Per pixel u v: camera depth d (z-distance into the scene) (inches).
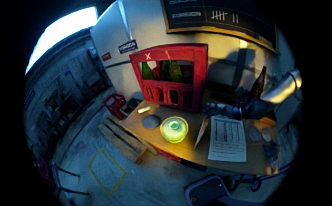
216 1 5.24
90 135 57.41
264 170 4.55
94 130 61.16
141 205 21.25
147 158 40.92
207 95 22.44
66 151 43.48
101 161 40.17
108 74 52.62
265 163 5.40
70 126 72.30
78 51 67.54
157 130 17.40
